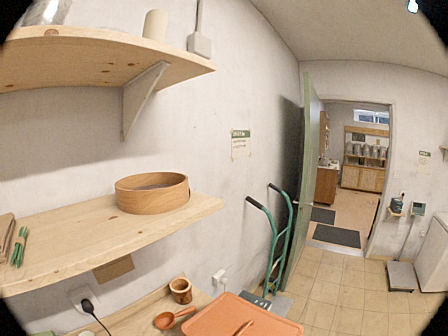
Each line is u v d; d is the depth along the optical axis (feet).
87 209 1.029
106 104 1.244
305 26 3.519
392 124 4.356
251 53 3.064
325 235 8.007
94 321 1.097
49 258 0.452
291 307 4.131
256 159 3.681
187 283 1.995
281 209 5.786
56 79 0.703
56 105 0.869
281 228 6.239
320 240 7.644
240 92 2.902
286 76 4.944
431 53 1.526
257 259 4.674
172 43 1.643
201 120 2.248
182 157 2.077
